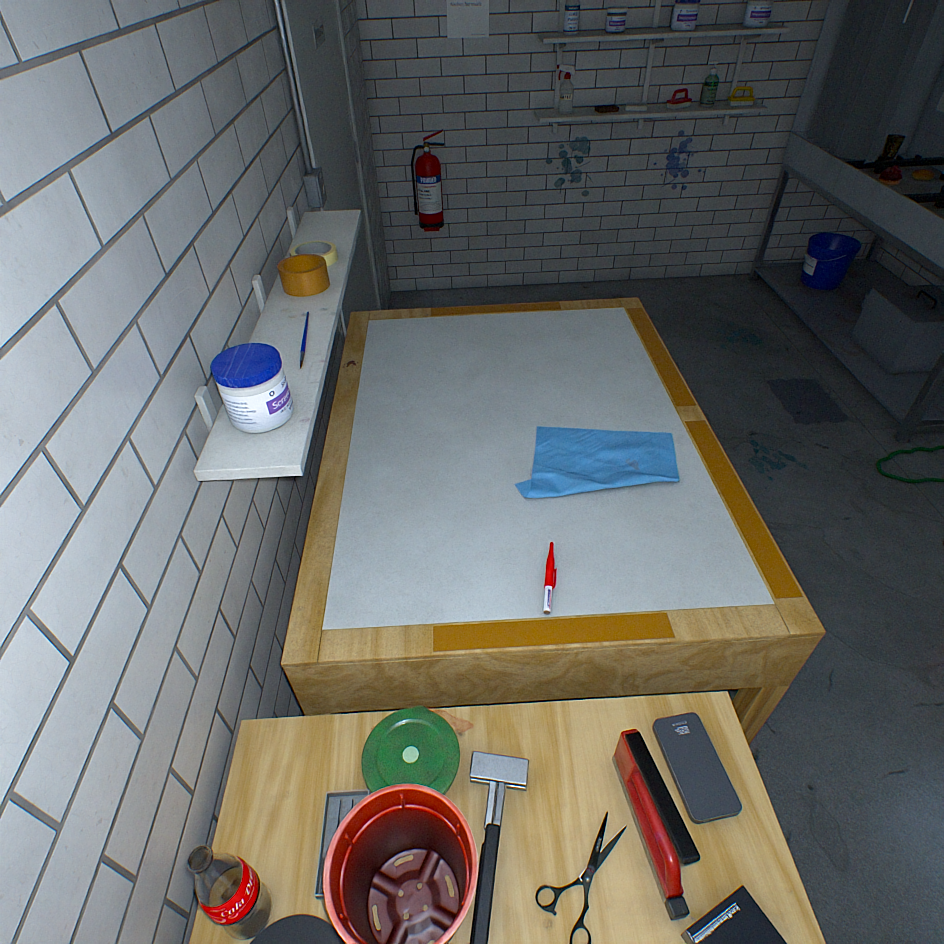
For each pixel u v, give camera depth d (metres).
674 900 0.724
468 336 1.731
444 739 0.841
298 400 0.936
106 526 0.636
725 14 3.032
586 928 0.720
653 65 3.165
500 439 1.382
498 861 0.779
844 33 2.996
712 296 3.762
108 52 0.690
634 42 3.093
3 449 0.498
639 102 3.278
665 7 3.001
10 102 0.528
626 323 1.758
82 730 0.579
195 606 0.836
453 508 1.224
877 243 3.787
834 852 1.528
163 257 0.797
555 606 1.042
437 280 3.911
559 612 1.033
